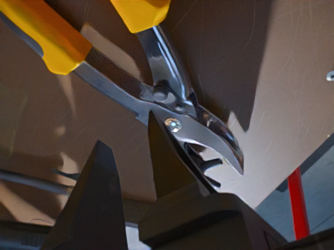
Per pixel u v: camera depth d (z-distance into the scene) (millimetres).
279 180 273
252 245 85
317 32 190
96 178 164
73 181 312
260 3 184
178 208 95
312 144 244
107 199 166
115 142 271
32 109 260
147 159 279
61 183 317
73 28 202
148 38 184
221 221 92
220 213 90
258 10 187
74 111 255
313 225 1795
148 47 187
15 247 281
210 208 89
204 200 92
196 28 199
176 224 93
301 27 189
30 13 183
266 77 214
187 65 216
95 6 199
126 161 284
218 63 212
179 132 225
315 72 206
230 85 221
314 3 180
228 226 90
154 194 308
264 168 267
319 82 210
